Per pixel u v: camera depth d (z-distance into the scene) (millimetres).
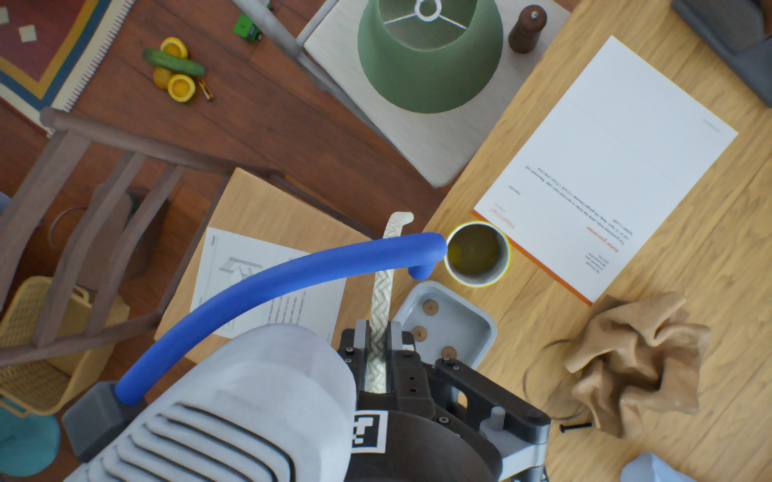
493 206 722
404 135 1023
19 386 1484
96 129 691
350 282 1037
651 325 648
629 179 704
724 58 669
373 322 266
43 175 668
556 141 708
